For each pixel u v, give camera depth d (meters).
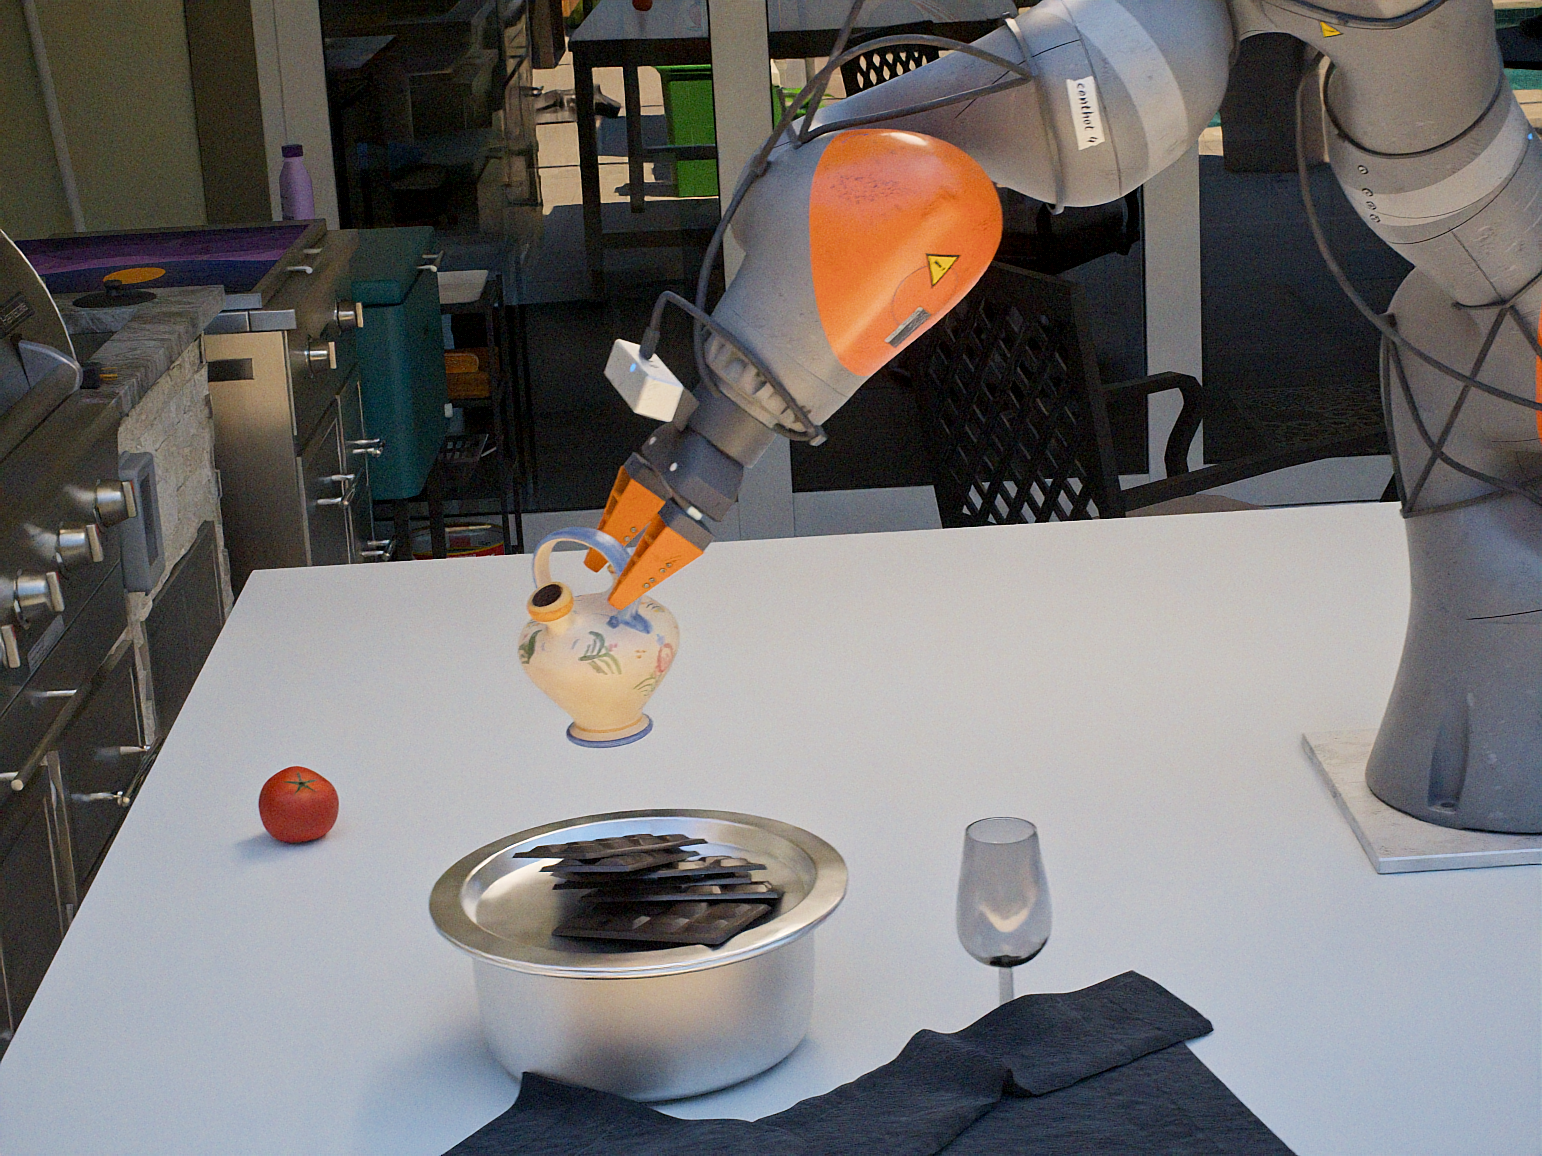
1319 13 1.944
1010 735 2.578
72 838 3.187
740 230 1.909
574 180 11.203
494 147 11.253
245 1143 1.904
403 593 3.110
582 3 11.054
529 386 7.384
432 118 11.235
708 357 1.876
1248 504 4.684
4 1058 2.049
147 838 2.449
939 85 1.922
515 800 2.489
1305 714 2.588
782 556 3.167
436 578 3.158
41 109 5.759
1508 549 2.251
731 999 1.901
